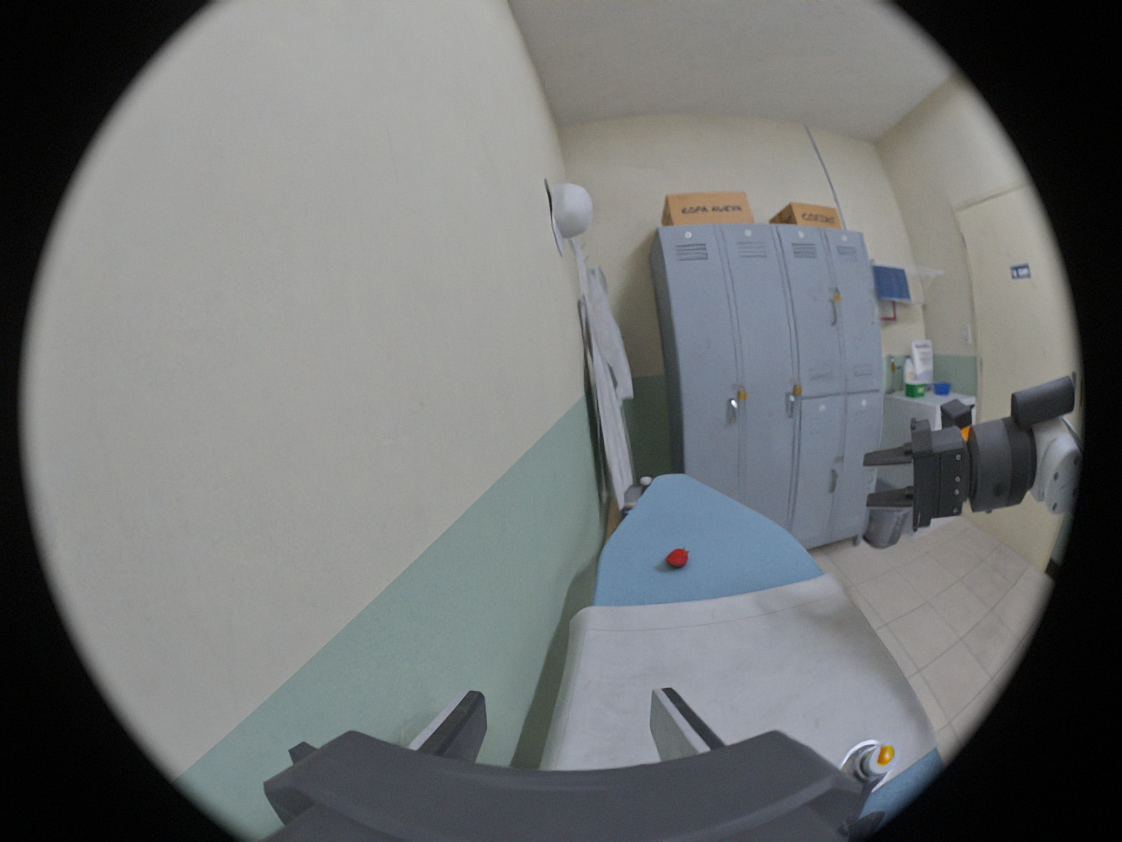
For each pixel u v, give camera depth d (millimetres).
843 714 105
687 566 426
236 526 71
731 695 190
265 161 73
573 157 1629
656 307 1694
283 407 101
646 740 169
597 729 191
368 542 138
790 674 184
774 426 1231
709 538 487
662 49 856
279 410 99
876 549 1081
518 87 579
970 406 731
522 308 461
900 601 673
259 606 70
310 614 92
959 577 483
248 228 75
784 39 508
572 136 1599
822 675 161
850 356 1083
